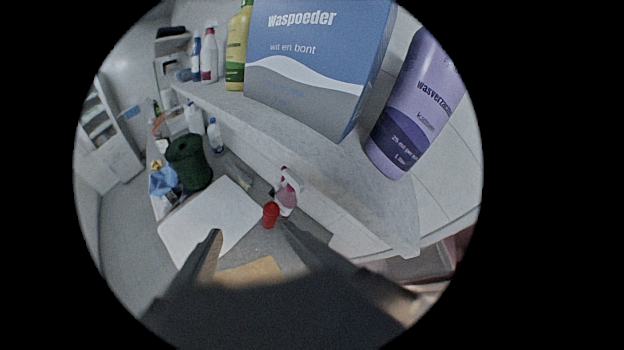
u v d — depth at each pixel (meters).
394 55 0.082
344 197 0.097
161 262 0.689
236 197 0.556
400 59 0.078
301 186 0.351
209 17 0.213
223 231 0.439
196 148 0.415
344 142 0.145
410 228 0.069
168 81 1.161
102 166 0.611
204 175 0.530
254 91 0.183
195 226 0.419
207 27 0.159
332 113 0.119
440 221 0.110
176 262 0.285
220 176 0.620
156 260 0.673
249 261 0.382
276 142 0.120
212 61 0.255
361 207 0.087
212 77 0.302
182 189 0.511
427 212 0.148
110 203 0.710
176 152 0.386
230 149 0.771
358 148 0.144
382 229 0.078
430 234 0.139
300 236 0.085
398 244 0.067
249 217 0.504
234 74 0.200
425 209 0.153
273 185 0.630
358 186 0.098
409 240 0.060
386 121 0.095
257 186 0.620
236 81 0.214
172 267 0.714
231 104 0.175
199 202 0.497
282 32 0.087
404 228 0.070
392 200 0.092
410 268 0.582
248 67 0.159
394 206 0.087
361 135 0.179
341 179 0.100
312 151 0.119
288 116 0.165
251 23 0.094
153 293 0.377
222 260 0.361
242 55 0.168
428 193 0.140
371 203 0.087
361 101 0.102
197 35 0.198
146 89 0.898
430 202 0.137
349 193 0.092
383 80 0.132
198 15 0.215
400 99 0.068
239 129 0.152
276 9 0.062
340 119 0.116
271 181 0.622
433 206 0.130
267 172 0.603
